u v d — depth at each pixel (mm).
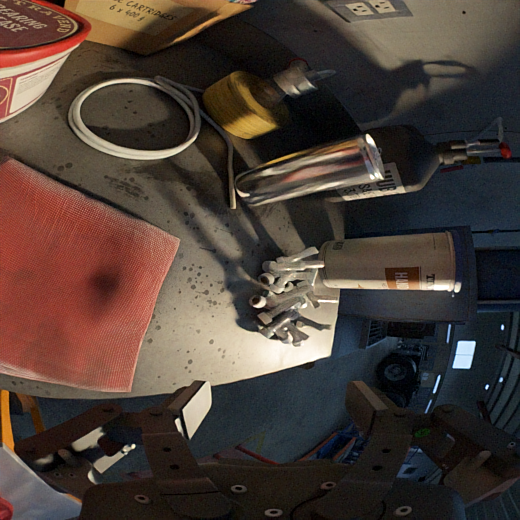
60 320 112
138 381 153
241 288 256
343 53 205
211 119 213
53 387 96
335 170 175
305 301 330
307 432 2247
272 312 268
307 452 2310
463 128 317
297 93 196
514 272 401
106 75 104
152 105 160
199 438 1081
